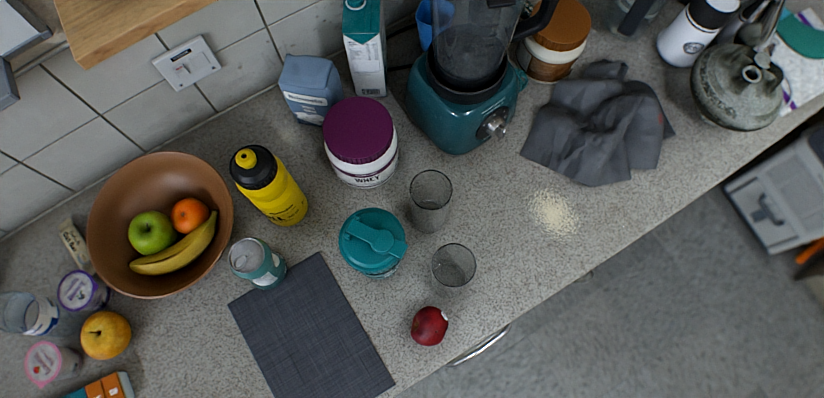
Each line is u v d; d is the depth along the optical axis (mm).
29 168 747
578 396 1625
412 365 786
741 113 803
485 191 873
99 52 432
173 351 790
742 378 1637
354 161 761
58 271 827
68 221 844
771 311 1705
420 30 886
